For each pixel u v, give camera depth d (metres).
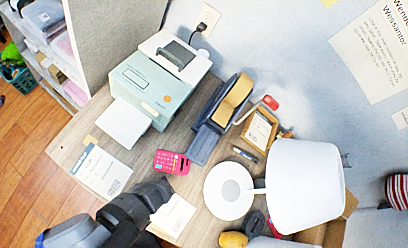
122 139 0.405
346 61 0.402
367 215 0.848
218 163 0.552
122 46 0.464
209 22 0.533
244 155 0.595
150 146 0.481
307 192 0.218
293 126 0.722
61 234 0.159
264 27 0.467
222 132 0.499
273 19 0.434
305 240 0.501
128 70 0.405
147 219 0.288
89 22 0.275
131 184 0.420
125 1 0.325
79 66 0.351
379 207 0.736
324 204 0.204
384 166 0.572
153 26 0.547
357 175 0.721
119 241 0.194
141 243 0.888
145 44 0.439
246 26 0.493
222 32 0.548
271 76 0.593
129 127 0.423
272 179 0.252
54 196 0.884
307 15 0.374
